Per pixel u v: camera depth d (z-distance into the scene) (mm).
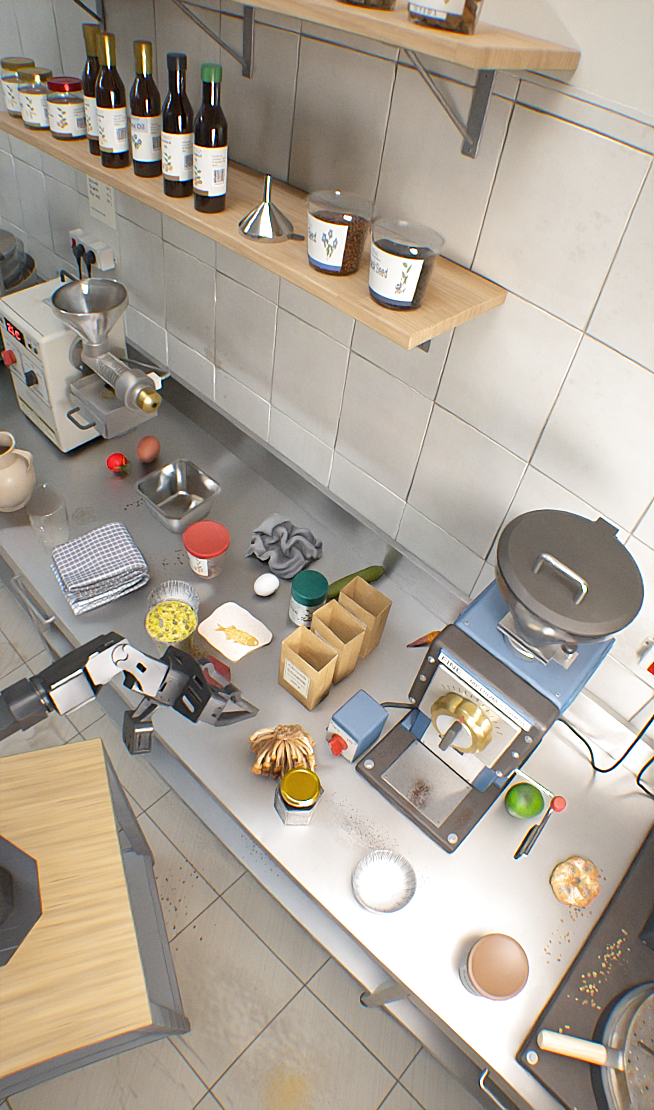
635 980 921
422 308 832
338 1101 1367
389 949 947
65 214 1686
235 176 1088
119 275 1645
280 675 1214
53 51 1347
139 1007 823
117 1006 819
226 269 1330
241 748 1145
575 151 737
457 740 864
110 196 1485
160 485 1480
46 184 1678
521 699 807
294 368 1344
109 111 983
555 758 1210
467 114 805
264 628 1312
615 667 1133
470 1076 1267
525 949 966
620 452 919
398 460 1268
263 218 894
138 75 924
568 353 898
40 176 1679
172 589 1328
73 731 1908
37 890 897
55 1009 804
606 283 803
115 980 841
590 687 1204
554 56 632
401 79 839
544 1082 818
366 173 969
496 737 846
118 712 1749
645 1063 816
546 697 821
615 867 1074
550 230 818
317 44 895
